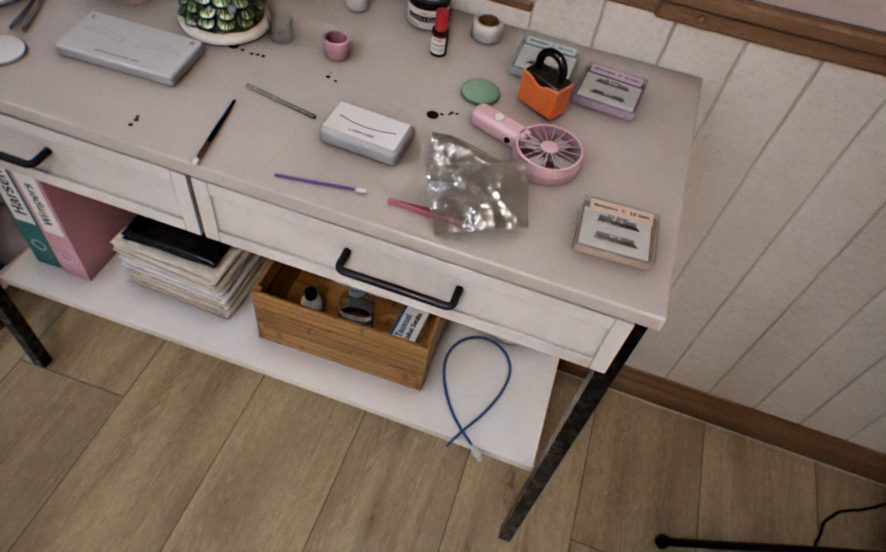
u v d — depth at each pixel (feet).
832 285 3.798
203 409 4.776
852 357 4.164
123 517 4.283
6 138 2.726
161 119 2.551
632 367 4.955
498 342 4.241
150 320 4.064
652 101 2.975
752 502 4.816
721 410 4.978
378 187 2.462
